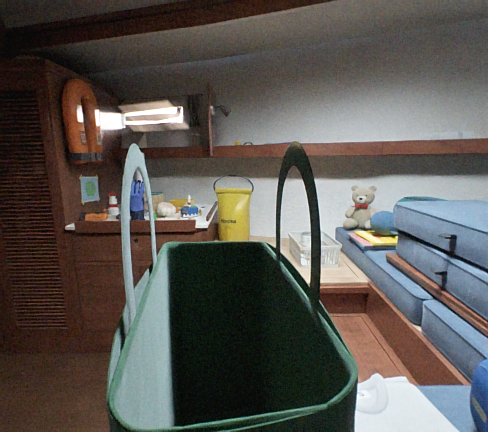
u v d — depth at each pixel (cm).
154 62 232.3
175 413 50.1
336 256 149.1
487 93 169.2
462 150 160.0
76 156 167.5
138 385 26.0
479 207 103.8
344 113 197.0
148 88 242.5
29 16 187.7
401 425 42.0
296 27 175.8
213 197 227.3
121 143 245.8
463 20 173.2
